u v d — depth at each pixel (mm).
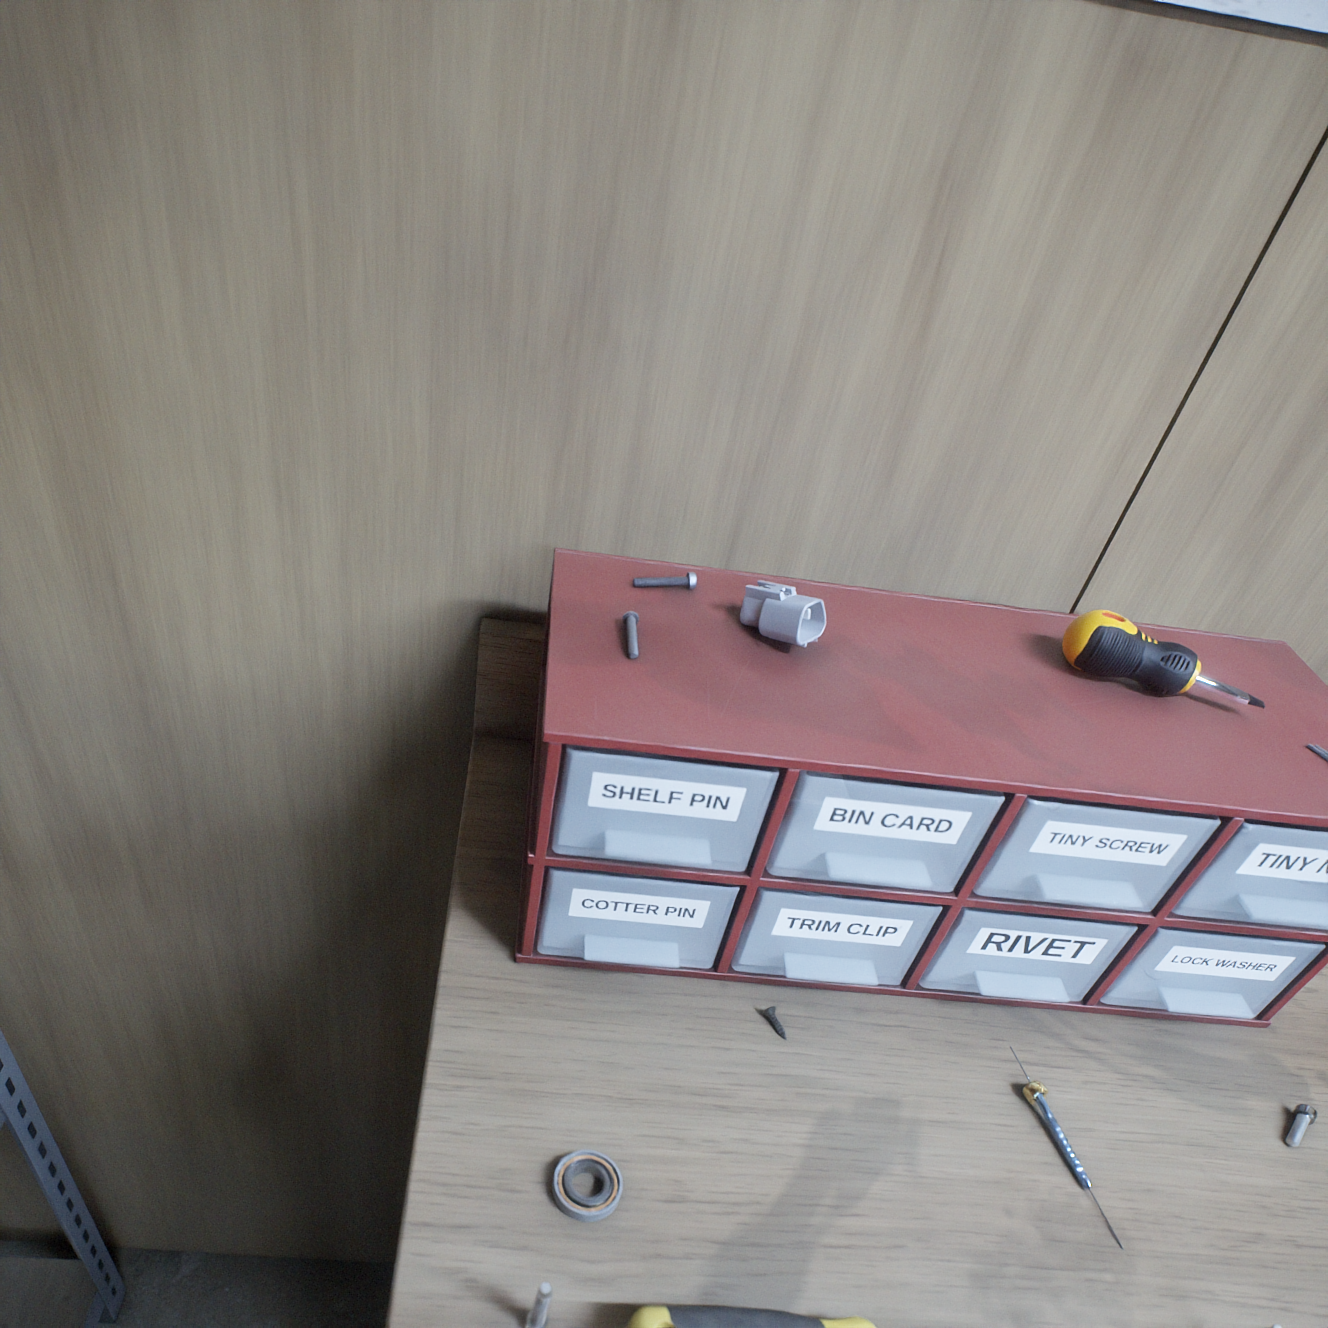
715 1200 442
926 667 500
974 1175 470
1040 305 499
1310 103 442
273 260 486
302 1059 968
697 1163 454
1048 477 561
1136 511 575
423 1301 393
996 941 512
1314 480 562
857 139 451
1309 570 601
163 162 458
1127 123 447
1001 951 517
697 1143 462
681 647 482
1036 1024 544
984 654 519
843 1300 417
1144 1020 557
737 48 429
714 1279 416
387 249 482
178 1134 1068
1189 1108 516
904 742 449
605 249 482
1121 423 540
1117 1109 510
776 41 427
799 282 492
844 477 561
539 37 426
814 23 423
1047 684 505
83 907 815
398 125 448
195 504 573
